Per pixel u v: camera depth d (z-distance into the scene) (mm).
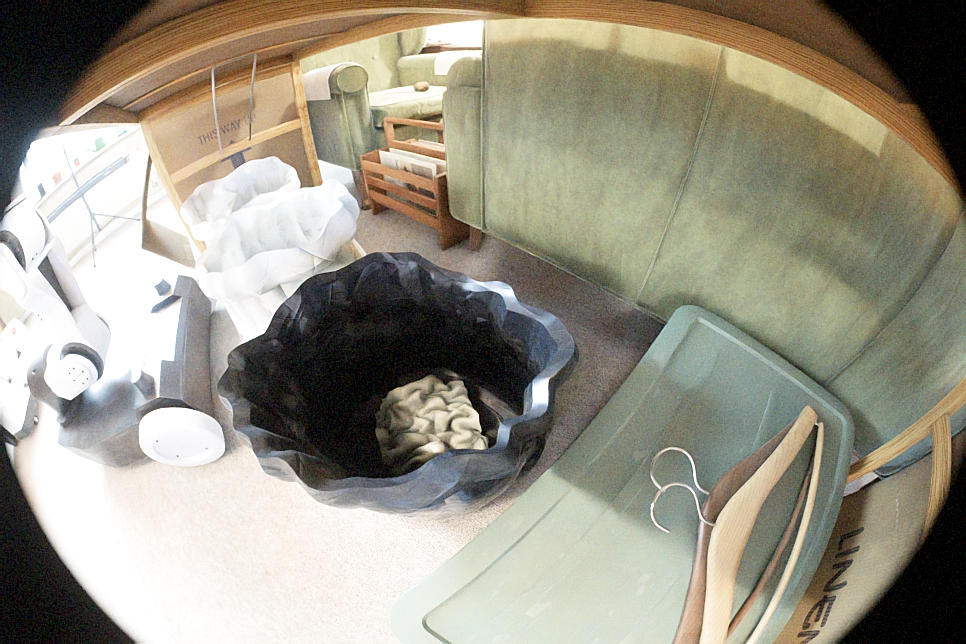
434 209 899
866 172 184
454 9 227
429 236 1064
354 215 531
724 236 422
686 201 432
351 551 451
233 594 335
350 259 550
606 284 673
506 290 420
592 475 306
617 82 366
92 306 883
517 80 468
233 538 425
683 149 378
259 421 258
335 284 407
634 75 340
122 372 480
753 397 357
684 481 292
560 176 567
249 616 308
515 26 377
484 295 439
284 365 372
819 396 340
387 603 387
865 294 272
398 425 571
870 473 430
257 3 104
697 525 256
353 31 455
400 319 558
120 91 140
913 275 183
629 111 391
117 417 402
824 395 340
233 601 322
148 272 1021
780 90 211
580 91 416
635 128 406
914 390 221
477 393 680
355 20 357
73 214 1027
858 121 149
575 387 692
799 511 228
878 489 225
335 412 599
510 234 772
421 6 203
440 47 2121
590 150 488
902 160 122
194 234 596
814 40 80
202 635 224
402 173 882
